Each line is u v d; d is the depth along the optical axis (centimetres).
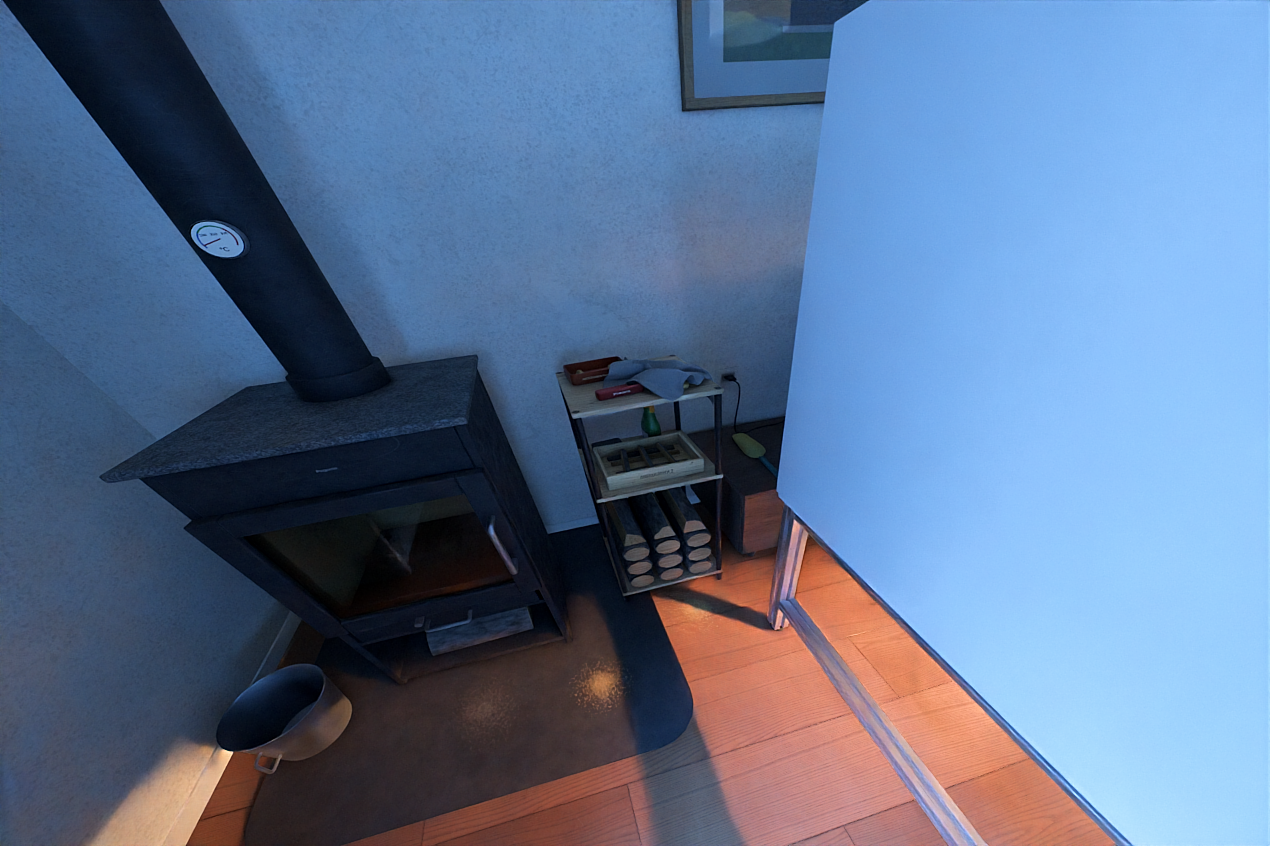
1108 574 34.9
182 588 108.7
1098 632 36.9
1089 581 36.5
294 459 70.0
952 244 39.5
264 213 66.0
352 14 77.1
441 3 78.9
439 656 121.9
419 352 117.1
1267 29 21.2
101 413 102.5
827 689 108.9
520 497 112.0
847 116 46.5
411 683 120.0
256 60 77.7
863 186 47.2
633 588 137.1
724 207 112.9
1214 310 25.4
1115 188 28.0
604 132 96.7
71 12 48.7
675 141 101.1
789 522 93.4
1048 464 36.9
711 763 96.5
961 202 37.6
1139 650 34.3
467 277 108.4
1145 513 31.4
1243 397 25.3
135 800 86.0
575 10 83.6
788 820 86.4
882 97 42.0
